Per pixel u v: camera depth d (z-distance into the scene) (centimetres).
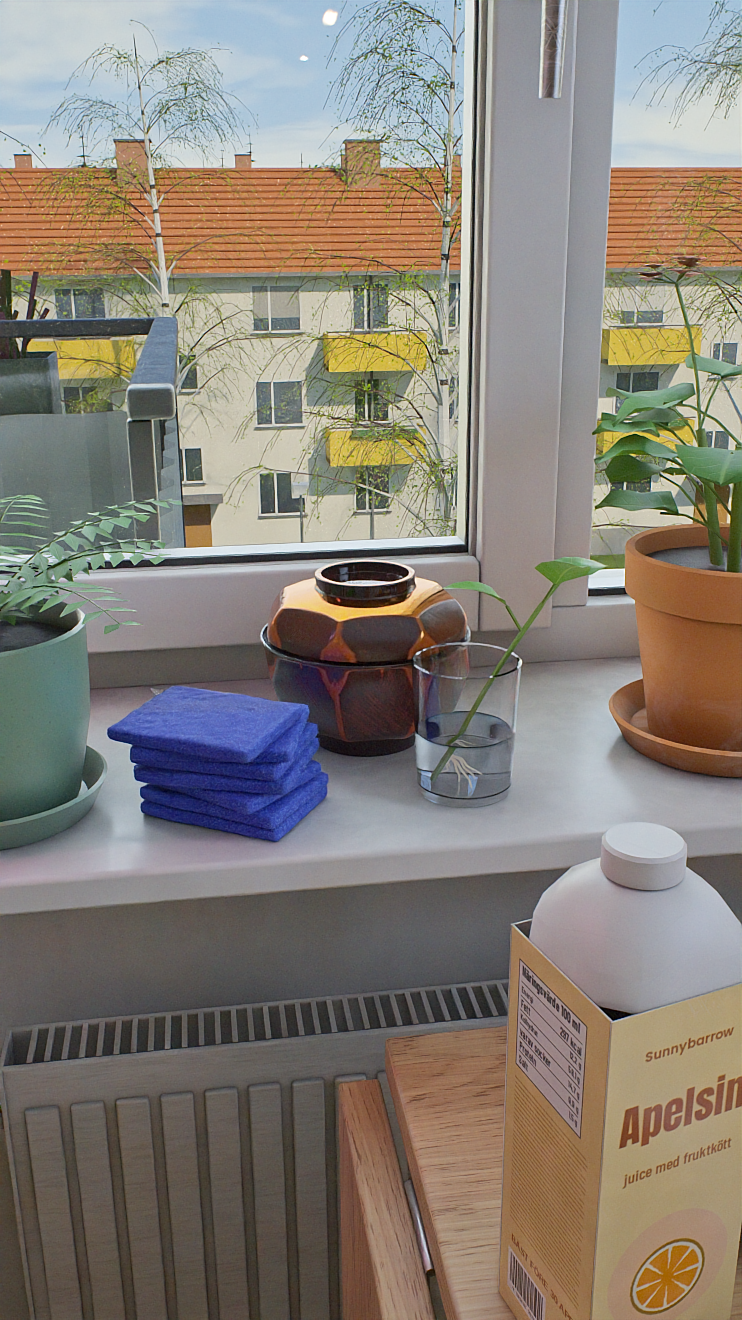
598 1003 42.6
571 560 77.7
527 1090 48.4
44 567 68.7
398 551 97.2
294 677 79.5
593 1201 44.6
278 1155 91.1
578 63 86.5
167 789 74.2
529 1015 47.3
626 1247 45.6
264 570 93.4
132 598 92.3
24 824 69.6
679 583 76.1
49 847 71.0
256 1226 93.1
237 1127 89.7
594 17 85.7
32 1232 90.7
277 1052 88.6
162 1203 91.6
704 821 73.4
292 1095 89.6
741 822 73.4
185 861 69.2
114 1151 89.3
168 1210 91.9
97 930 93.7
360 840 71.5
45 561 69.3
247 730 70.6
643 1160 44.4
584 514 97.9
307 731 74.9
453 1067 68.7
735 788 77.8
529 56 83.8
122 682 96.7
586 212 90.0
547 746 84.6
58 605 76.1
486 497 93.9
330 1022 90.6
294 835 72.2
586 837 72.0
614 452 78.7
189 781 71.8
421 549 97.4
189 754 69.9
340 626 77.3
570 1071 44.8
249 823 71.2
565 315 92.3
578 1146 45.0
